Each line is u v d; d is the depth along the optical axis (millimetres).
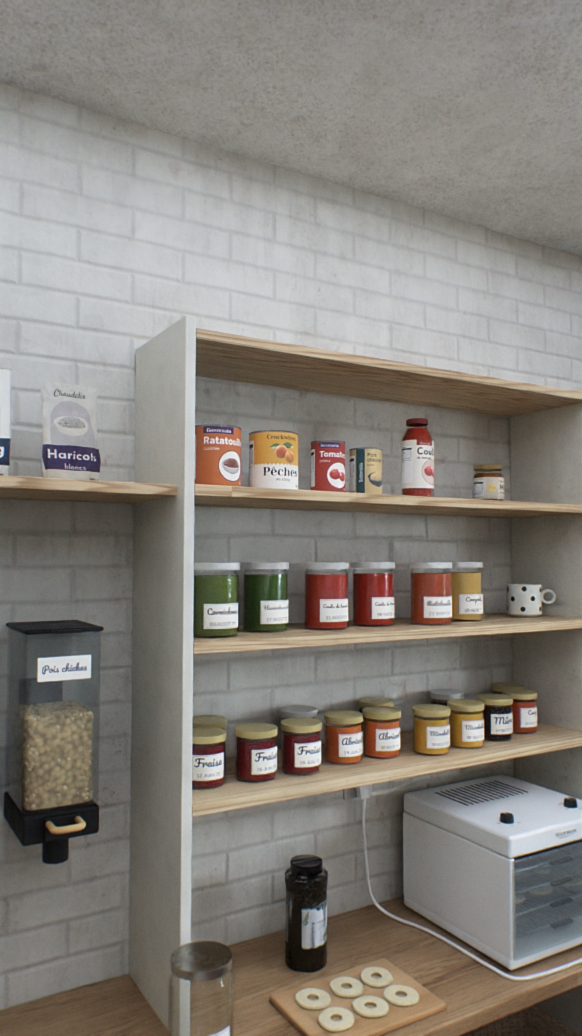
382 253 1934
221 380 1690
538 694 2023
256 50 1378
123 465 1569
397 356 1945
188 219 1665
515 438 2116
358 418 1876
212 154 1701
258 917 1685
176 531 1371
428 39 1348
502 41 1352
